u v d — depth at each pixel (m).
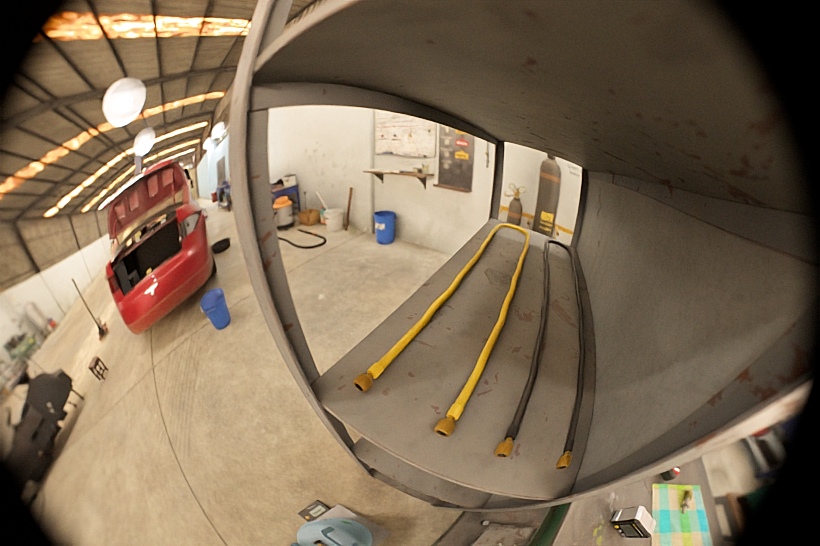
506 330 0.338
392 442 0.198
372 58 0.087
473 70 0.093
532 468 0.136
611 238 0.294
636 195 0.150
